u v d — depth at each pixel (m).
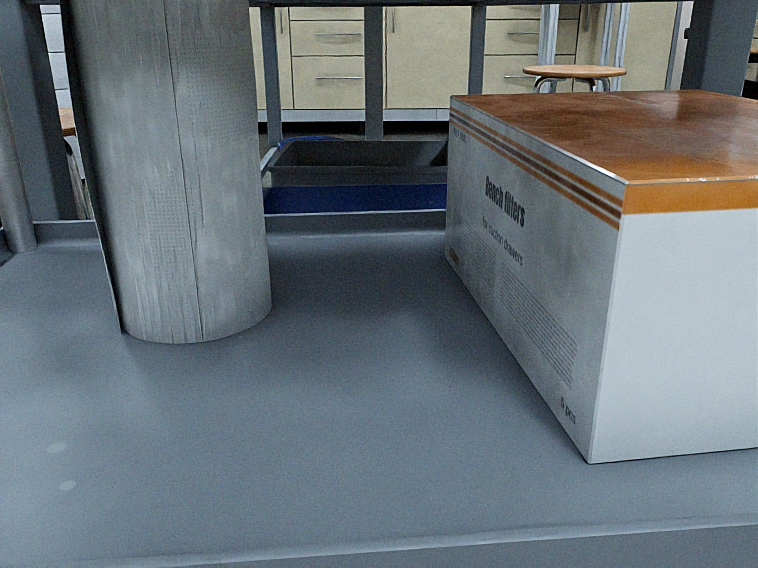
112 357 0.431
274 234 0.654
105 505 0.302
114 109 0.394
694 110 0.459
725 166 0.298
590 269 0.311
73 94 0.408
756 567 0.268
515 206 0.407
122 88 0.387
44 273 0.569
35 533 0.286
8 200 0.600
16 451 0.339
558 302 0.351
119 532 0.286
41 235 0.635
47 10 2.661
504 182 0.425
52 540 0.282
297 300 0.513
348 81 3.924
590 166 0.305
